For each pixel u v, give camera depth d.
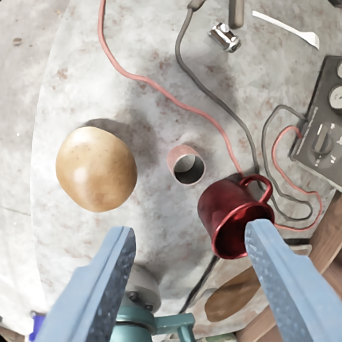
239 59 0.241
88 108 0.223
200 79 0.241
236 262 0.380
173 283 0.367
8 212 1.105
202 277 0.379
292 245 0.381
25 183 1.077
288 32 0.237
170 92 0.240
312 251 0.416
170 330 0.292
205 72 0.239
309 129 0.276
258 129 0.285
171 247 0.328
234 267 0.386
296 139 0.309
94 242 0.292
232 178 0.305
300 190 0.348
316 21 0.236
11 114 0.910
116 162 0.190
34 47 0.812
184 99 0.246
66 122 0.222
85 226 0.278
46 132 0.219
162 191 0.286
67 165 0.177
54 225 0.266
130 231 0.094
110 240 0.083
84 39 0.191
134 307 0.256
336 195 0.391
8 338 1.384
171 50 0.220
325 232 0.396
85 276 0.059
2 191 1.046
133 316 0.239
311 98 0.288
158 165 0.270
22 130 0.965
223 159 0.289
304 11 0.226
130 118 0.240
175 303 0.399
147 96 0.235
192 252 0.344
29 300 1.451
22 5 0.668
